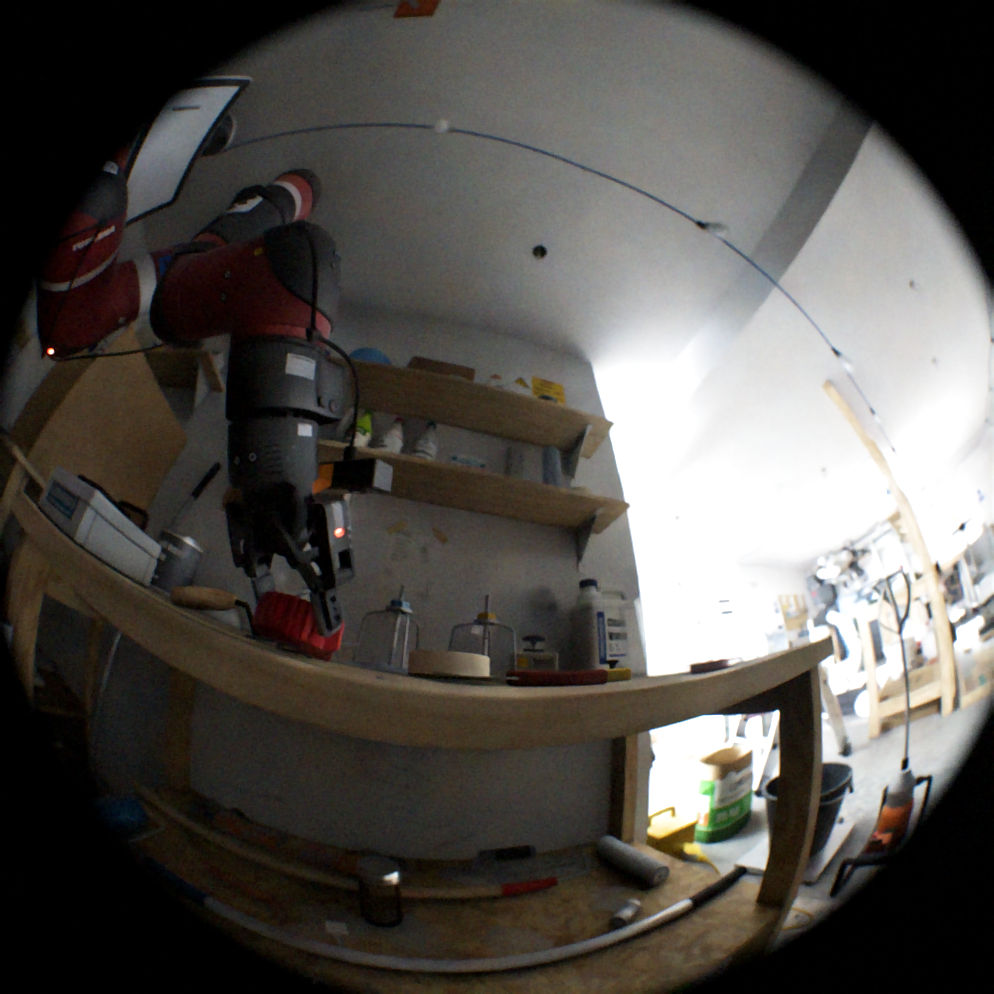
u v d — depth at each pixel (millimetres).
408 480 831
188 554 369
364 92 402
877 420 1209
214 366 781
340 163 722
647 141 644
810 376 1340
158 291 96
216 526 655
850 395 1336
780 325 1045
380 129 611
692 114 440
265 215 184
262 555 200
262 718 460
